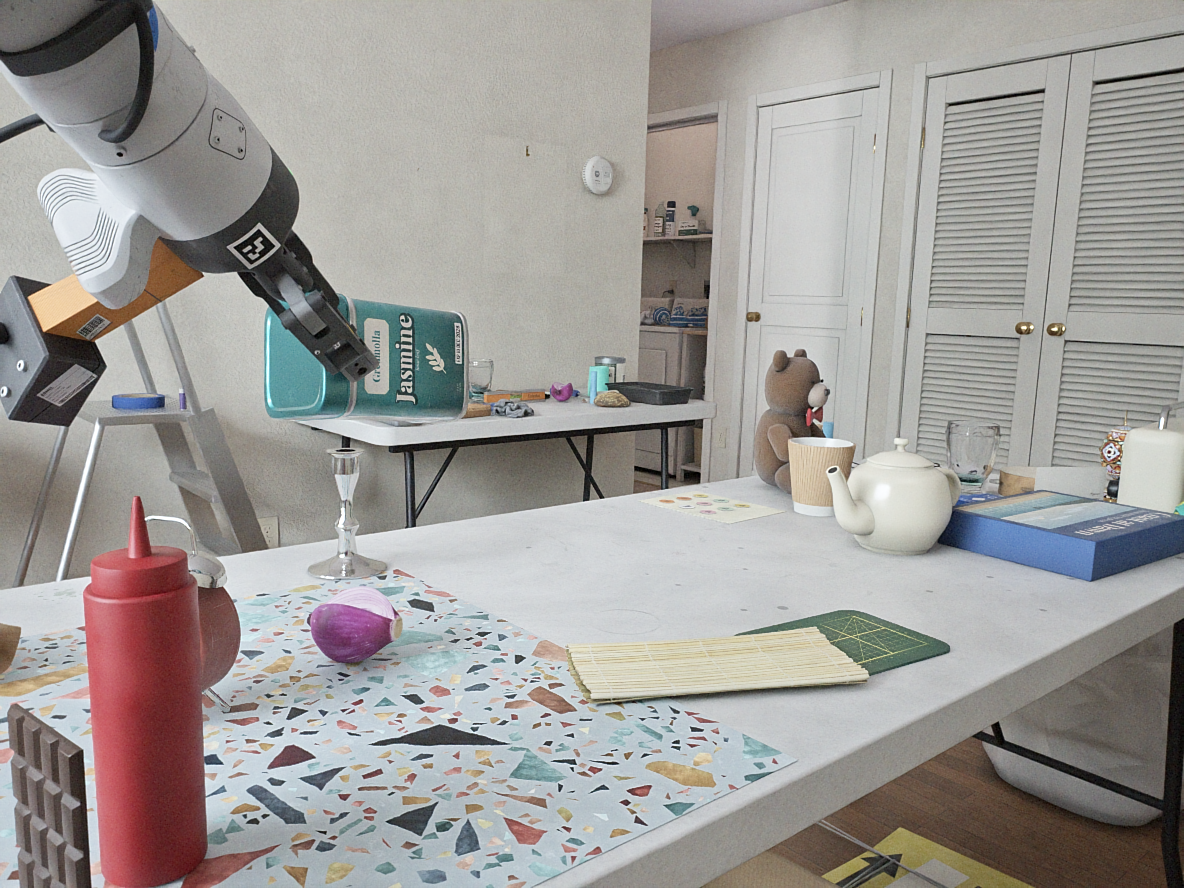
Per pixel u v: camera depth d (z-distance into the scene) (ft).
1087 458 11.881
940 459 13.408
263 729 2.244
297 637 2.847
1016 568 3.866
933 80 13.020
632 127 11.233
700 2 14.218
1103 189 11.483
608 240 11.232
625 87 11.078
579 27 10.527
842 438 14.617
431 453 10.035
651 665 2.645
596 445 11.561
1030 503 4.377
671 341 18.217
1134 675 6.210
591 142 10.862
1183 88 10.749
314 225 8.853
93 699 1.594
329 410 1.930
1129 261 11.332
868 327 14.051
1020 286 12.345
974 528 4.091
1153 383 11.253
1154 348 11.231
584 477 11.007
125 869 1.623
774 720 2.381
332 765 2.083
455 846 1.790
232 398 8.576
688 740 2.252
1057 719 6.454
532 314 10.651
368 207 9.182
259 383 8.719
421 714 2.349
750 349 15.880
